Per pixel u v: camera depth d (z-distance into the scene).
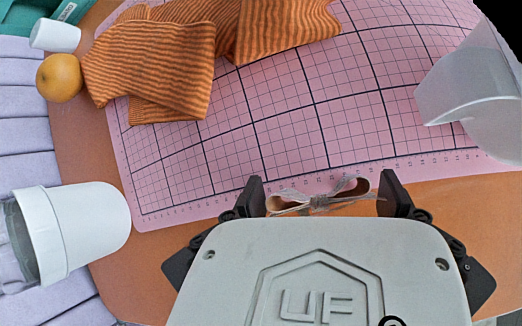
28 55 0.566
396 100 0.108
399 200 0.088
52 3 0.185
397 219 0.066
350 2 0.092
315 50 0.120
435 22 0.065
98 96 0.203
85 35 0.209
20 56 0.538
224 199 0.191
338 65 0.118
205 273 0.078
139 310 0.311
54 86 0.193
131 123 0.207
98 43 0.178
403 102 0.106
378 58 0.103
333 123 0.134
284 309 0.057
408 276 0.050
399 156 0.120
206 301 0.068
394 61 0.098
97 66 0.193
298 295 0.060
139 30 0.160
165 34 0.148
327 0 0.093
